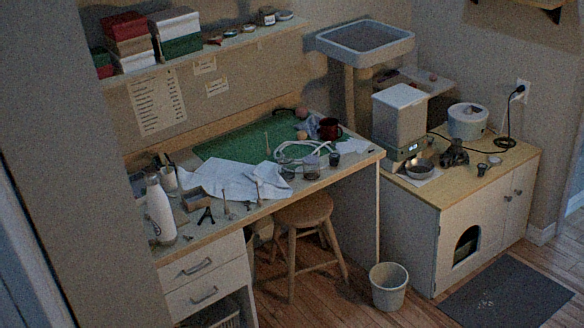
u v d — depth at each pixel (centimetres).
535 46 242.2
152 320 149.8
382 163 253.0
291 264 255.2
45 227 120.2
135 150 234.2
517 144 262.8
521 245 284.7
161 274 189.3
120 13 200.9
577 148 259.0
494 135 271.4
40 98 108.2
